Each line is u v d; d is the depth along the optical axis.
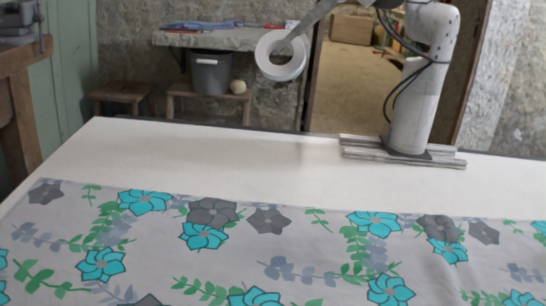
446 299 0.452
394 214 0.633
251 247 0.526
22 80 0.926
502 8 1.795
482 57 1.930
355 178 0.735
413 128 0.772
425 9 0.683
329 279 0.483
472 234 0.594
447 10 0.657
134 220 0.547
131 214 0.559
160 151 0.753
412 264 0.520
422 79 0.727
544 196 0.736
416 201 0.678
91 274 0.437
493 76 1.978
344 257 0.524
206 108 2.145
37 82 1.370
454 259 0.533
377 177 0.747
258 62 0.403
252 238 0.544
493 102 2.051
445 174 0.787
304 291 0.460
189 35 1.553
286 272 0.488
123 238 0.508
